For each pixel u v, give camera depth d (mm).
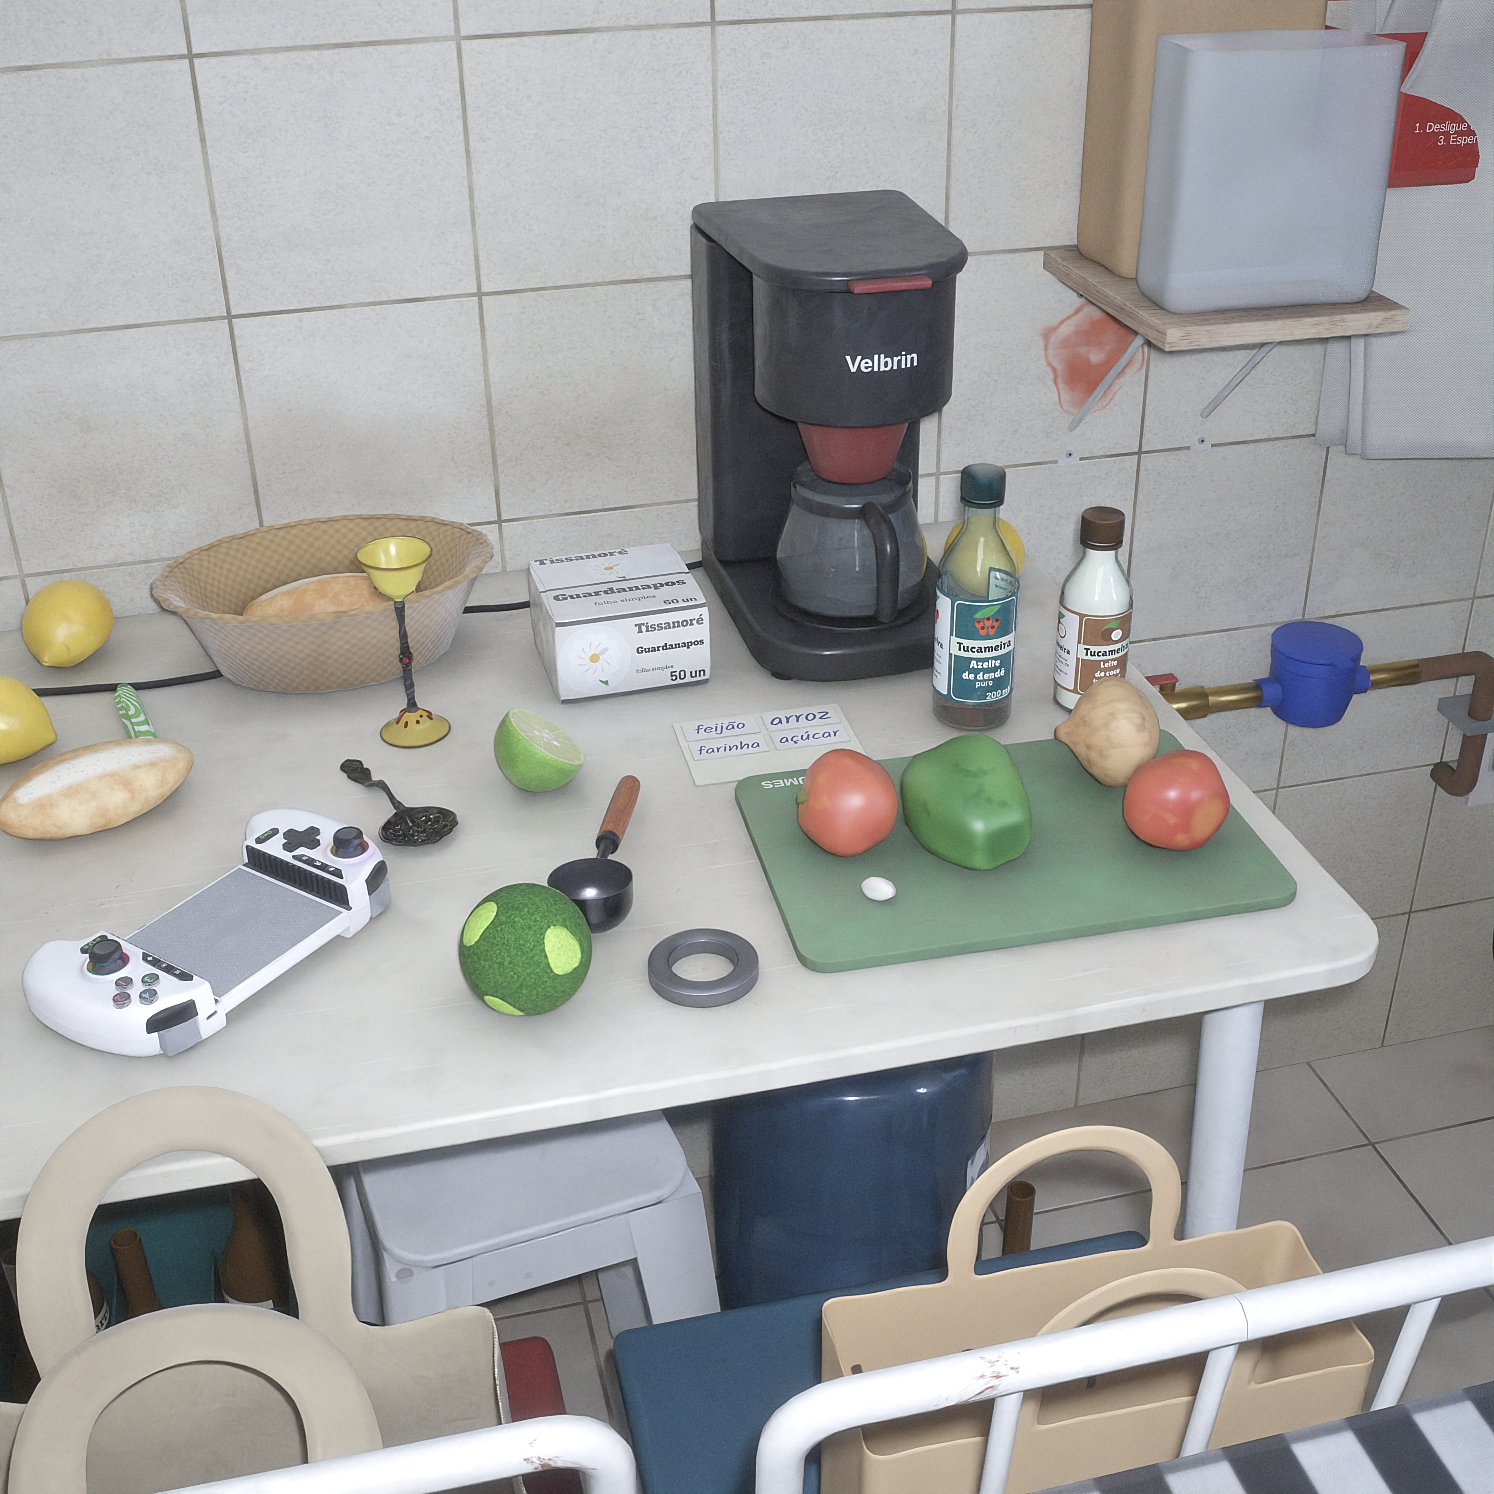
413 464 1508
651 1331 1204
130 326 1398
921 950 1060
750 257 1259
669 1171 1367
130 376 1415
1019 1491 889
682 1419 1140
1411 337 1584
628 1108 974
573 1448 637
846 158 1471
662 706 1342
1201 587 1762
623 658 1339
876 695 1352
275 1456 969
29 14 1272
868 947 1061
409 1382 943
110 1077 981
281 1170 932
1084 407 1598
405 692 1298
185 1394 920
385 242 1414
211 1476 957
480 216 1422
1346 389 1645
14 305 1367
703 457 1468
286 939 1057
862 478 1336
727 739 1293
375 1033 1012
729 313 1370
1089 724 1189
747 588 1435
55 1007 991
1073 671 1302
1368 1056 2138
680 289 1491
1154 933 1083
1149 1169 939
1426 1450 601
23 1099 966
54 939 1095
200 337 1414
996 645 1265
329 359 1448
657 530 1592
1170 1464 600
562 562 1404
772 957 1069
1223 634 1796
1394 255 1562
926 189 1500
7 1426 891
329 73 1343
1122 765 1183
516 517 1554
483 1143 1397
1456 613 1856
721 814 1209
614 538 1586
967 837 1105
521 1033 1011
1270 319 1364
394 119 1370
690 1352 1188
